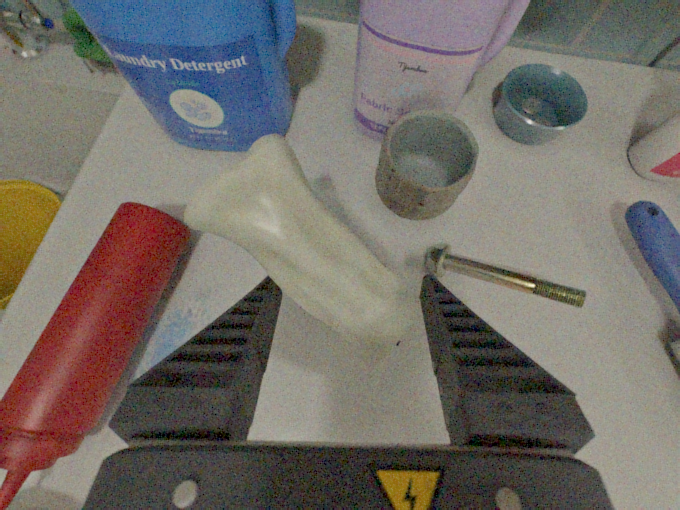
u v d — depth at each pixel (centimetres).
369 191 30.8
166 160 31.1
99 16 19.6
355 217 29.8
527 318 27.1
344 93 35.0
